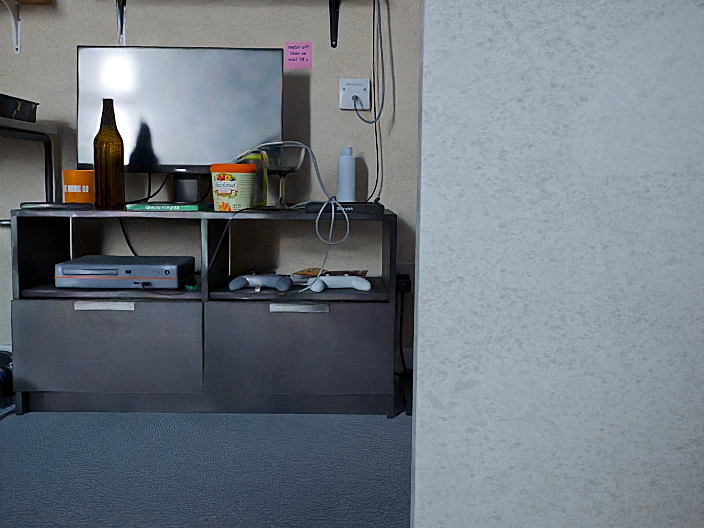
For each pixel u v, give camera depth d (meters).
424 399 0.686
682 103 0.666
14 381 2.066
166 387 2.072
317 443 1.902
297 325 2.061
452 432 0.689
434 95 0.663
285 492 1.602
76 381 2.068
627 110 0.666
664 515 0.698
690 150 0.669
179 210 2.063
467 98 0.663
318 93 2.457
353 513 1.505
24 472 1.693
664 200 0.673
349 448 1.869
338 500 1.565
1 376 2.232
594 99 0.665
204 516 1.483
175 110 2.258
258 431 1.987
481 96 0.663
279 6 2.432
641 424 0.690
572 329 0.682
